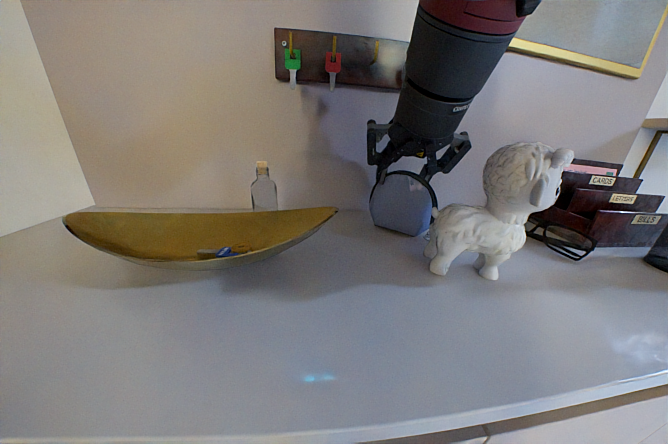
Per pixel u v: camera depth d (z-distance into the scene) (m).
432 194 0.326
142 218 0.256
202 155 0.372
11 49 0.287
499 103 0.388
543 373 0.145
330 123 0.376
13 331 0.143
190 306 0.186
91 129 0.332
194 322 0.170
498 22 0.134
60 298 0.177
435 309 0.204
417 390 0.134
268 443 0.111
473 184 0.451
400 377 0.142
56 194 0.382
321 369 0.145
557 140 0.429
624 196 0.374
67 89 0.304
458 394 0.132
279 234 0.290
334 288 0.226
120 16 0.278
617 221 0.336
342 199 0.435
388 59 0.331
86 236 0.197
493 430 0.158
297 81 0.343
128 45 0.293
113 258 0.240
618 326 0.188
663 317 0.200
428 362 0.153
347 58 0.325
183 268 0.200
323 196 0.429
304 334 0.171
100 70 0.301
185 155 0.368
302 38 0.307
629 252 0.347
